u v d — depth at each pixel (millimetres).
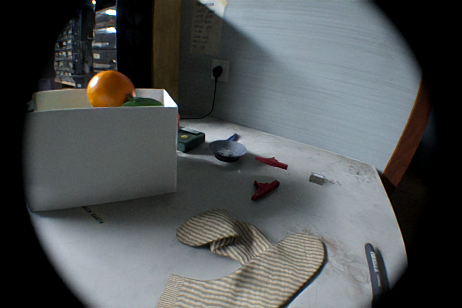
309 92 625
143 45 649
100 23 576
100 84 258
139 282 194
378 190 442
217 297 188
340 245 277
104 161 262
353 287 213
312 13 531
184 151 479
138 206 301
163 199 325
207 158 480
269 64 653
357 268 240
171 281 198
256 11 603
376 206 380
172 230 269
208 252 245
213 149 496
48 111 198
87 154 246
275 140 665
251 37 646
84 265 196
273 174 451
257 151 560
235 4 625
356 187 443
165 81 791
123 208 291
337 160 578
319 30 541
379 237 297
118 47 567
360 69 528
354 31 496
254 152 550
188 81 838
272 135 710
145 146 279
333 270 237
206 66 770
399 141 533
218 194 357
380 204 388
